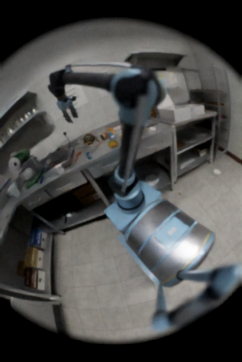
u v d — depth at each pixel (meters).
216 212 0.891
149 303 0.531
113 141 0.834
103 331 0.330
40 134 1.178
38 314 0.275
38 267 0.848
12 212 0.817
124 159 0.425
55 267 1.075
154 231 0.494
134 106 0.210
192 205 1.116
